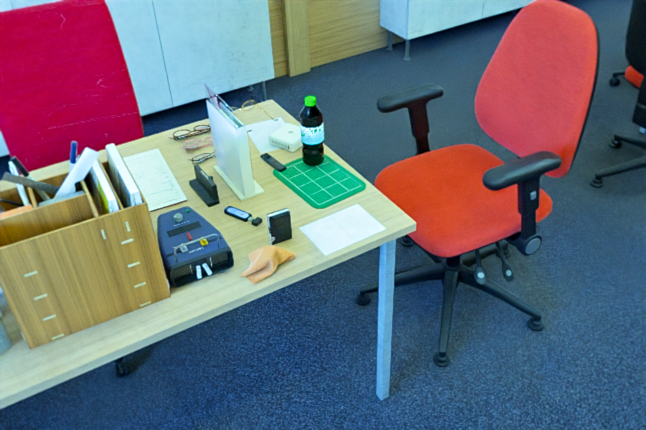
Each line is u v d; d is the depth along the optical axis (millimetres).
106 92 2252
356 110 3576
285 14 3710
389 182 2157
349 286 2466
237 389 2103
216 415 2027
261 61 3485
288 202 1687
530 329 2259
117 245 1282
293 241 1559
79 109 2236
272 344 2250
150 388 2120
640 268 2482
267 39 3433
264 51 3462
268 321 2337
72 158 1360
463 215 1973
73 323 1332
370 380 2111
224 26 3267
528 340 2220
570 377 2090
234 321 2344
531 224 1901
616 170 2872
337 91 3768
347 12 3966
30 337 1300
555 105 1923
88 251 1257
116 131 2300
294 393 2082
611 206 2798
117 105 2271
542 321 2245
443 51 4159
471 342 2222
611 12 4580
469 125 3397
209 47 3285
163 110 3665
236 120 1634
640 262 2509
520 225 1966
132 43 3069
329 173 1783
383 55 4146
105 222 1241
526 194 1799
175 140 1964
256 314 2368
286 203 1683
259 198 1706
